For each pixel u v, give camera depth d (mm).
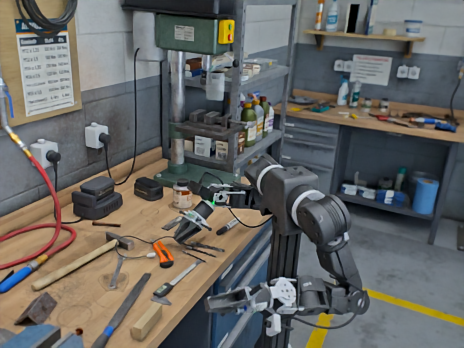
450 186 3790
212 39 1686
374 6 3481
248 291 986
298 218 1146
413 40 3375
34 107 1519
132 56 1955
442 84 3591
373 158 3989
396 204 3598
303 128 3588
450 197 3816
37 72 1503
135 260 1397
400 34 3612
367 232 3553
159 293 1234
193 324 1621
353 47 3789
